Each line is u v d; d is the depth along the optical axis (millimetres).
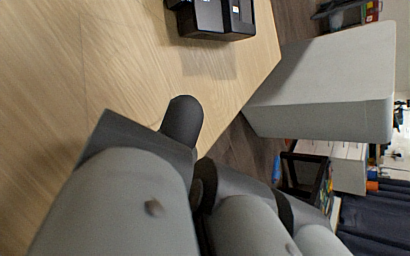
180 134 91
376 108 1010
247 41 246
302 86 1254
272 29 295
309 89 1214
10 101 94
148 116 148
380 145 2290
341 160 1928
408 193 1971
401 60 3046
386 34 1117
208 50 194
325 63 1247
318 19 3144
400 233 1770
